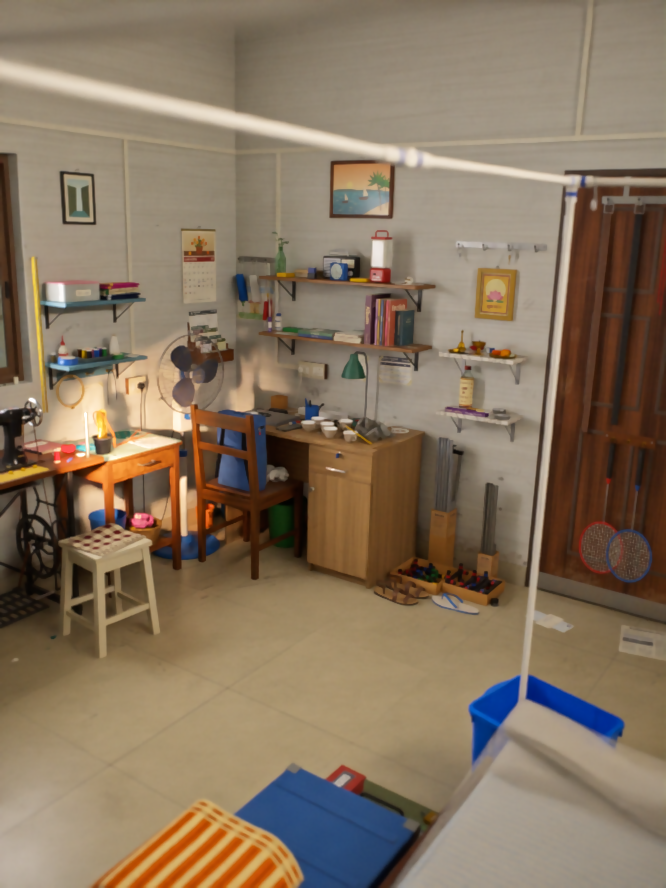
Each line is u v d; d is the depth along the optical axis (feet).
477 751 8.055
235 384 16.869
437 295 13.849
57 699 10.311
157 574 14.090
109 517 12.756
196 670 11.071
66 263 12.948
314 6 1.263
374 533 13.566
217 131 15.224
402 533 14.427
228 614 12.700
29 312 12.539
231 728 9.808
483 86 12.685
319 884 6.085
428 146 13.366
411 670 11.215
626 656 11.743
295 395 16.050
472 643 12.000
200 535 14.518
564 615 12.964
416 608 13.071
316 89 14.409
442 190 13.419
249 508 13.724
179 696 10.447
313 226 15.019
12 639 11.765
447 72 12.973
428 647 11.850
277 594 13.441
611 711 10.368
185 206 14.869
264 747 9.465
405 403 14.637
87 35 1.560
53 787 8.700
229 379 16.686
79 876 7.522
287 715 10.100
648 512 12.525
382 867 6.268
